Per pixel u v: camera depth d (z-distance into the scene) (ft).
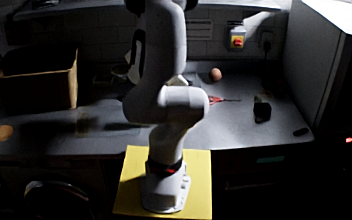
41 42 5.183
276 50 5.707
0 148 4.021
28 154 3.965
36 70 5.256
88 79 5.603
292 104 5.055
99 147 4.142
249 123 4.617
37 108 4.721
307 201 6.357
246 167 4.660
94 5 4.145
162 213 3.200
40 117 4.651
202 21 5.243
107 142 4.229
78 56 4.870
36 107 4.703
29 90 4.447
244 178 4.837
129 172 3.681
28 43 5.156
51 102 4.675
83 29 5.138
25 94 4.488
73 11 4.124
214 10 5.135
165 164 3.183
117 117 4.689
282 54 5.624
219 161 4.510
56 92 4.552
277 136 4.373
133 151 3.979
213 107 4.938
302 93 4.907
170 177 3.213
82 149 4.098
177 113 2.790
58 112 4.767
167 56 2.516
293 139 4.316
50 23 4.981
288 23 5.206
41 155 3.980
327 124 4.421
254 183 4.953
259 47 5.647
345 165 6.008
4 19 4.781
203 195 3.411
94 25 5.116
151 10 2.427
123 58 5.576
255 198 5.240
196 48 5.576
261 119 4.701
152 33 2.460
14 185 4.758
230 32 5.197
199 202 3.330
